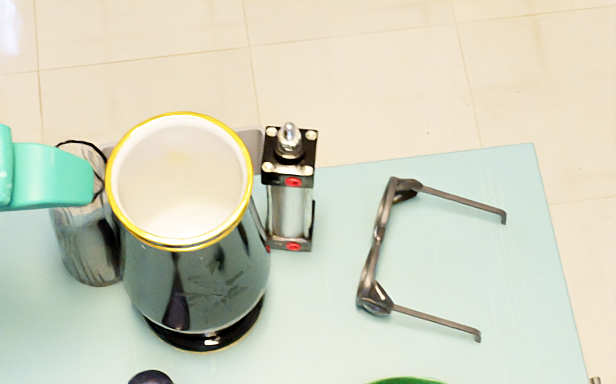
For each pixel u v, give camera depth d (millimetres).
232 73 2483
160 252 1088
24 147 1039
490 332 1338
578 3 2557
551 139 2435
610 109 2462
